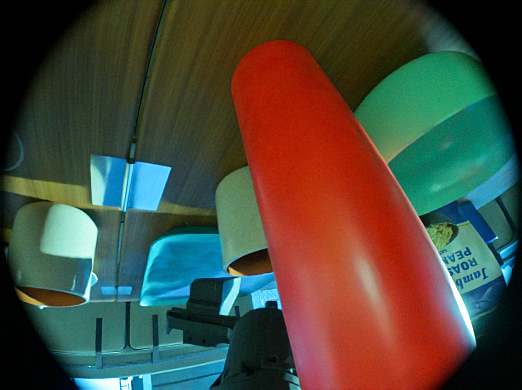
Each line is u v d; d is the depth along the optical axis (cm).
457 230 29.5
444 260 29.4
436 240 30.5
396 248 5.5
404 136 10.5
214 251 35.0
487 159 16.4
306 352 5.7
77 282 16.9
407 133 10.4
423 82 10.6
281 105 8.9
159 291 49.2
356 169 6.8
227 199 18.5
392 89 11.9
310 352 5.5
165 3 60.7
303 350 5.8
